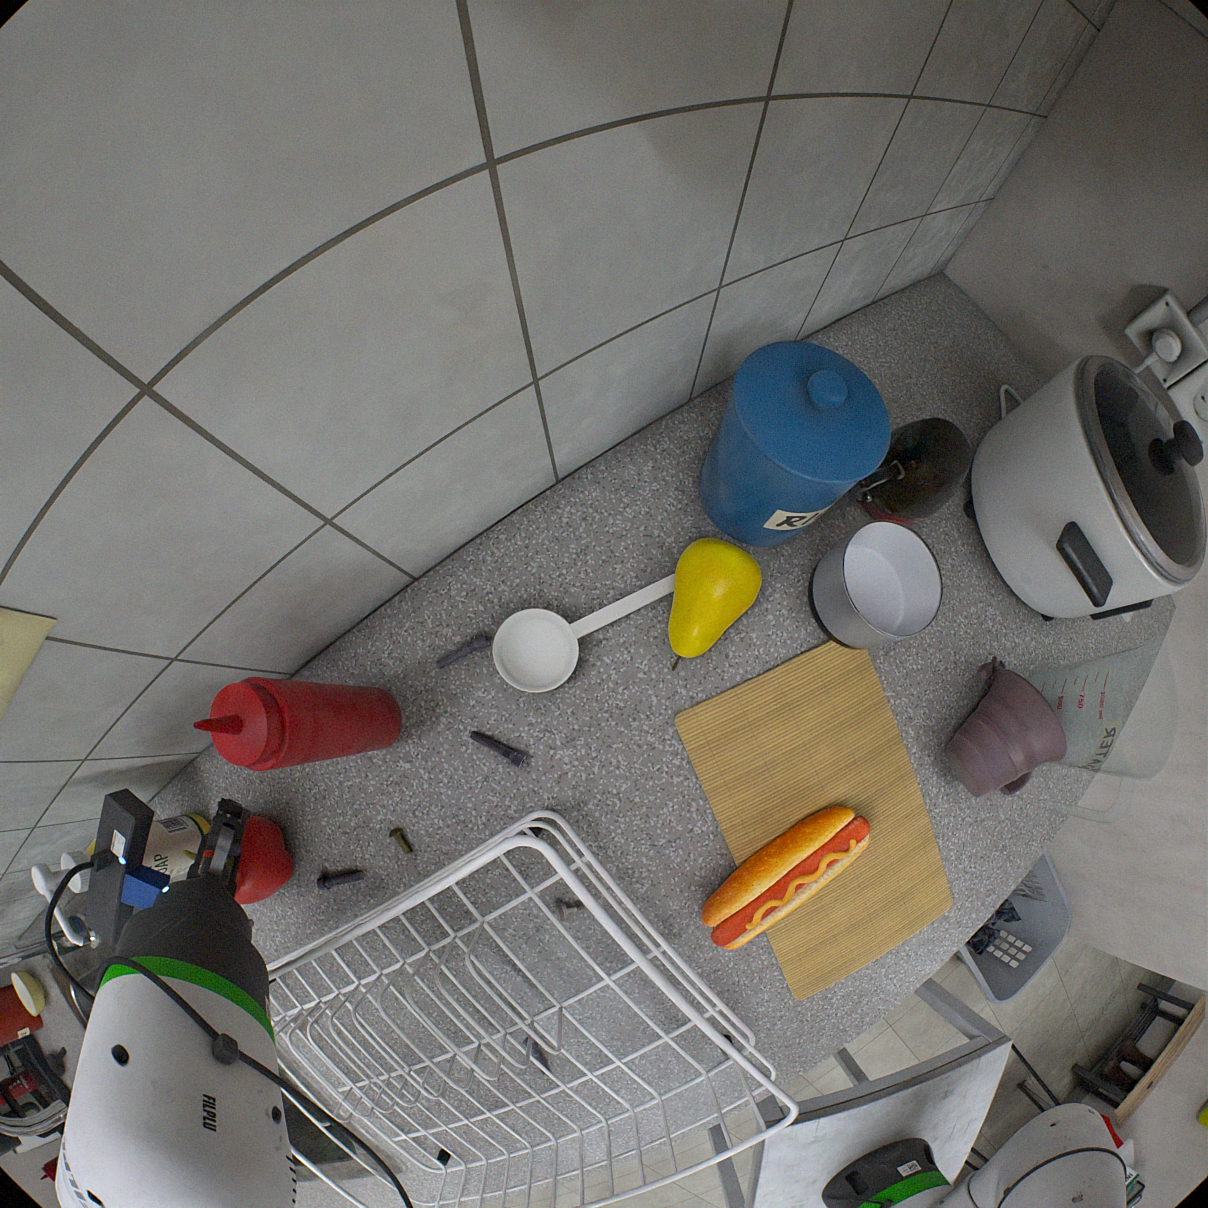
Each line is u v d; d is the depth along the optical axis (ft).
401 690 1.282
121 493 0.446
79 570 0.458
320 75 0.222
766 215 0.800
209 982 0.448
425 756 1.247
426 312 0.600
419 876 1.177
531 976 1.054
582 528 1.376
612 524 1.378
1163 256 0.686
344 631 1.299
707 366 1.315
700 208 0.699
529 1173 0.778
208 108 0.181
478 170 0.435
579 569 1.352
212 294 0.355
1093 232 0.898
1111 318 1.068
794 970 1.109
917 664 1.301
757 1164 0.956
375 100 0.282
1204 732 1.307
